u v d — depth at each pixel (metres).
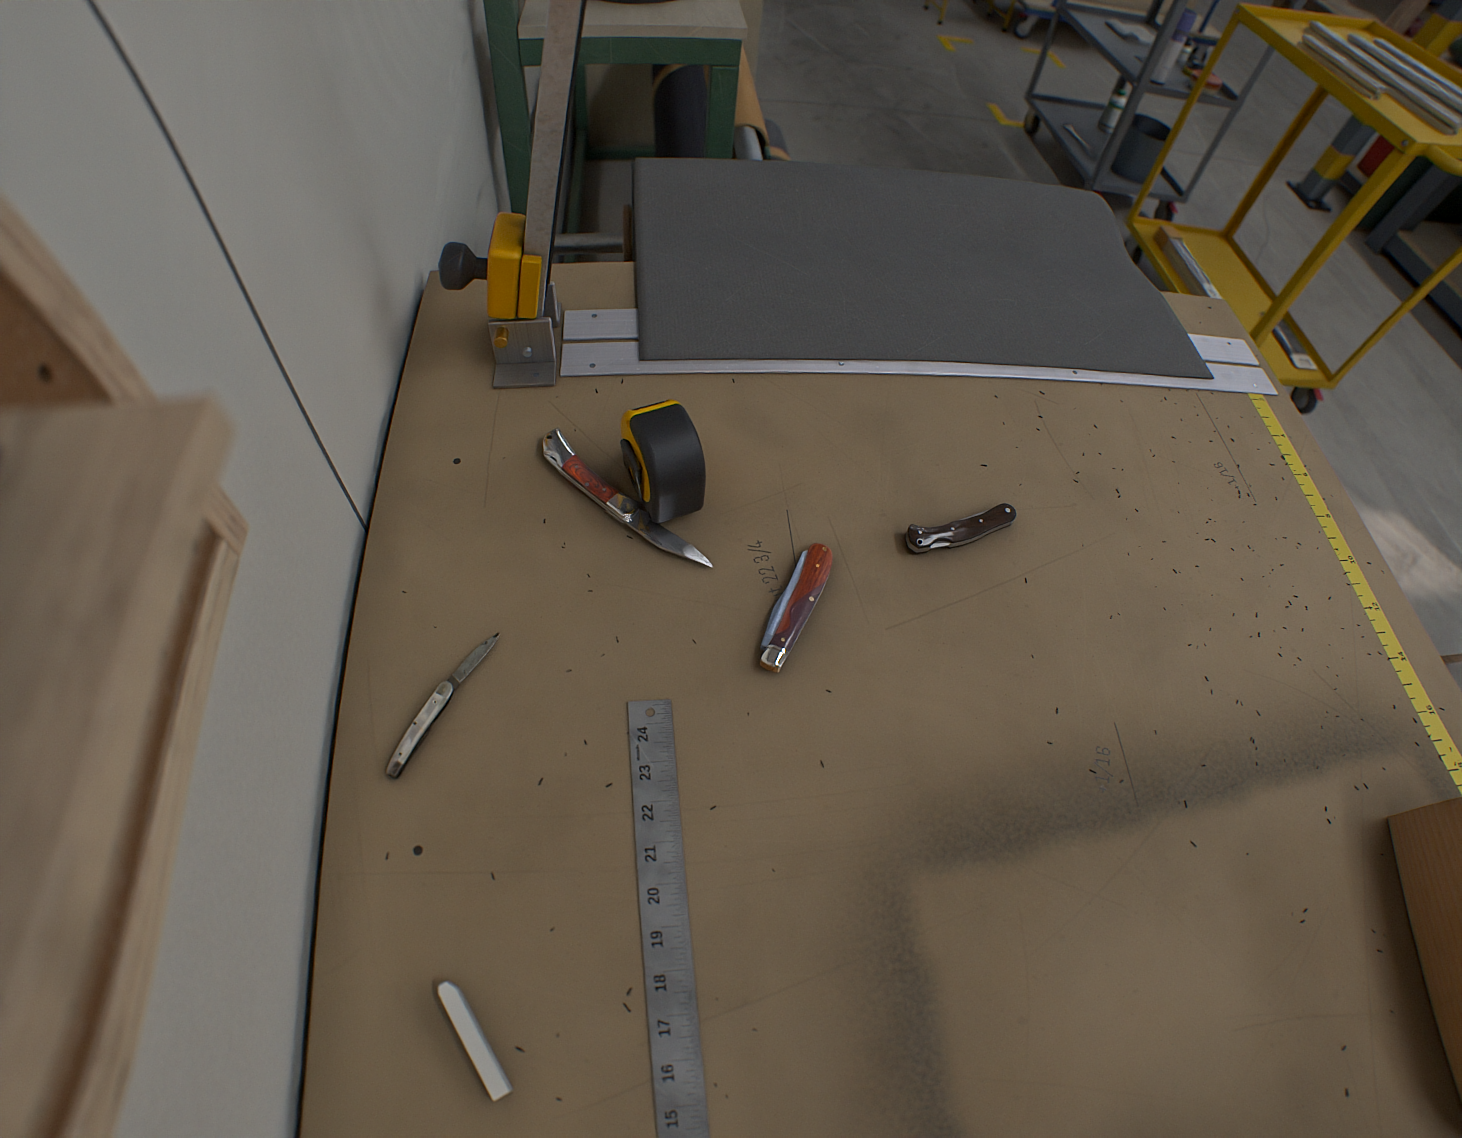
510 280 0.555
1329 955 0.423
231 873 0.330
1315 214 2.817
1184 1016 0.401
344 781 0.444
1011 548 0.576
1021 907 0.436
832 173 0.821
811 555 0.544
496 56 0.883
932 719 0.498
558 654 0.503
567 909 0.419
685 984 0.401
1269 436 0.679
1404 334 2.392
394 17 0.569
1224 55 3.812
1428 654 0.557
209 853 0.313
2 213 0.177
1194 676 0.529
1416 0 3.495
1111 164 2.477
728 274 0.715
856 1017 0.398
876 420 0.634
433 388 0.618
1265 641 0.550
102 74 0.244
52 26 0.223
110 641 0.108
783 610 0.523
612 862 0.436
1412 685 0.538
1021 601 0.552
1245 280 2.196
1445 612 1.707
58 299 0.197
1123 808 0.472
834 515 0.579
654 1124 0.361
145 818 0.237
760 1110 0.368
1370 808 0.479
